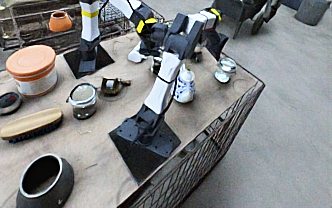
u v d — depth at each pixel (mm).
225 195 1200
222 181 1262
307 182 1335
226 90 935
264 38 2959
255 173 1333
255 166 1371
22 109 704
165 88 593
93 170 581
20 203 459
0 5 1433
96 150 628
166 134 690
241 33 2982
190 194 1177
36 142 621
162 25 729
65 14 1214
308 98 2020
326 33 3459
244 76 1040
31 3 1537
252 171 1340
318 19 3609
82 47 882
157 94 602
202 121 775
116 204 524
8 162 565
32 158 583
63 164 521
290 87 2120
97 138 659
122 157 616
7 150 590
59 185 487
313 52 2829
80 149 623
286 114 1801
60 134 652
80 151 618
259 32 3100
